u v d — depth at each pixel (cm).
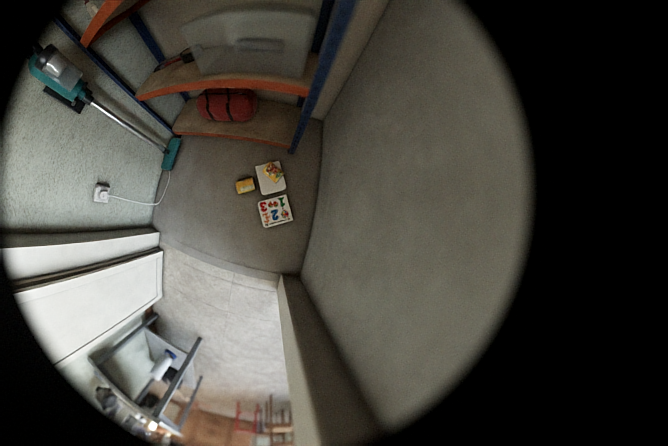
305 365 12.4
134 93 34.6
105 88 18.8
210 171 78.8
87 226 22.9
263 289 66.4
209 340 56.6
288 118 73.3
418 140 13.4
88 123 17.6
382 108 23.9
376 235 23.5
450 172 6.7
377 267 19.5
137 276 43.0
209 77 32.6
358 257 27.5
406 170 17.1
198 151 81.3
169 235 72.0
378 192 26.0
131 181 52.8
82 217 20.5
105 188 33.2
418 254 10.7
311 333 23.8
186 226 73.2
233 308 63.7
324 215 59.3
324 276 41.6
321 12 17.1
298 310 36.0
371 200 28.4
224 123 73.4
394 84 16.9
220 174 78.3
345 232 38.0
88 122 17.5
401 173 18.6
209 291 65.8
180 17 18.7
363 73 30.0
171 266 68.2
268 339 58.0
